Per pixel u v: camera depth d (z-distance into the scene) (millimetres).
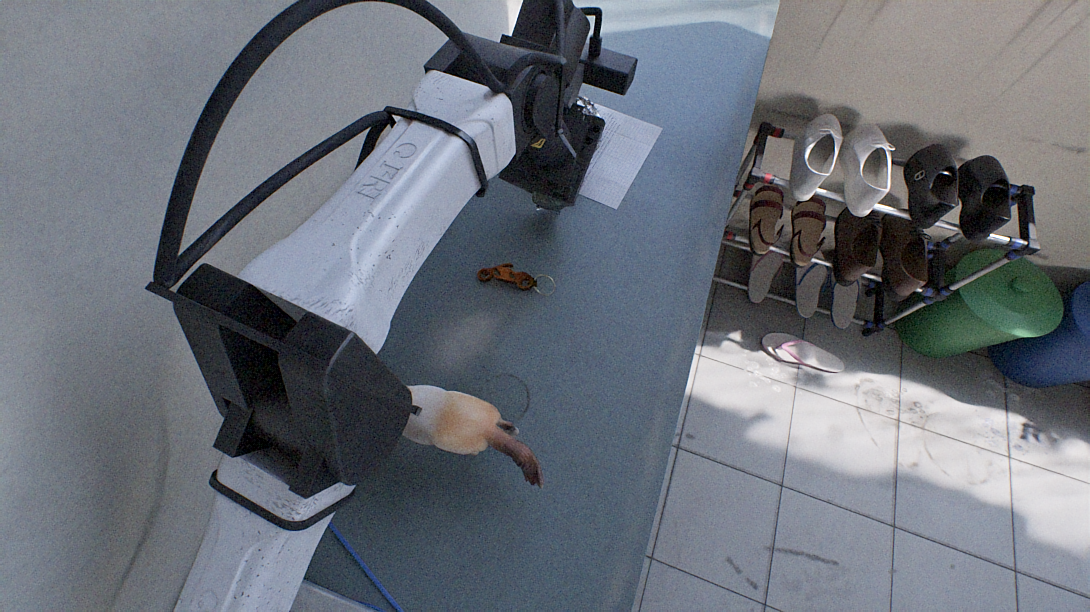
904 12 840
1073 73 831
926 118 996
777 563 1152
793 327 1423
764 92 1076
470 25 603
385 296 242
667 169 628
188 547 415
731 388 1344
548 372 508
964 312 1162
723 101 682
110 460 319
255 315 218
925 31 855
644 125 663
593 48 441
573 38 365
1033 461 1245
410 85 518
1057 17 770
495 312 540
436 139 259
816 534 1179
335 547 438
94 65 242
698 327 528
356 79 432
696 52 729
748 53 726
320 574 428
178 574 413
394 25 460
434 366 513
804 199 956
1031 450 1257
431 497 455
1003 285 1138
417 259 266
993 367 1358
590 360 513
